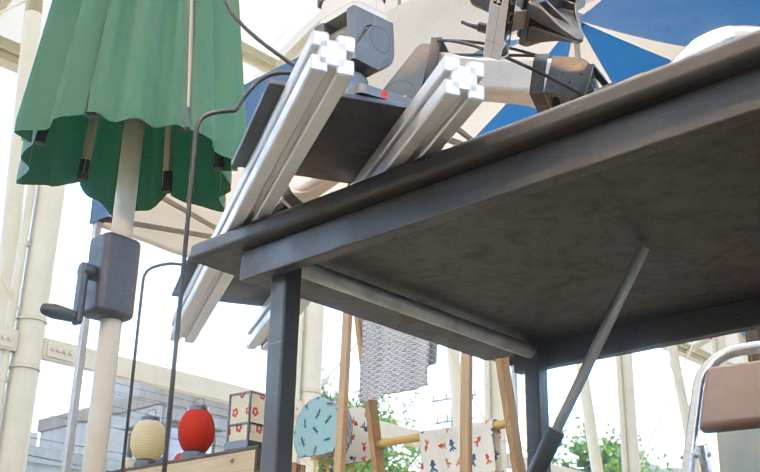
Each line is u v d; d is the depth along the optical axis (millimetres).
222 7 2027
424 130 1037
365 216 1144
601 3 4574
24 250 8879
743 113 864
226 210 1311
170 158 2139
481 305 1453
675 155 1020
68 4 1934
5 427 8370
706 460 1785
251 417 3703
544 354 1593
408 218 1098
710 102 888
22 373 8527
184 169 2160
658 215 1155
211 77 1923
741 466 2045
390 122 1108
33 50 10426
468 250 1263
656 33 4533
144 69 1805
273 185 1165
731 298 1404
